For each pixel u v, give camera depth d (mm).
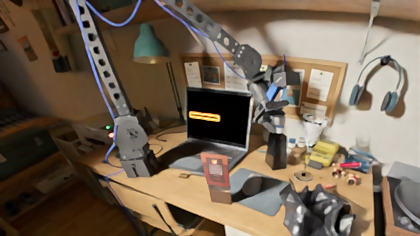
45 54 1127
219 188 464
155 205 602
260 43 646
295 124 809
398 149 696
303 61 622
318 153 705
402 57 509
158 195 531
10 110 1797
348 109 681
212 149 718
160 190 533
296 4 466
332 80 630
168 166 626
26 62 1296
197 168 609
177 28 710
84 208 1463
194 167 613
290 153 756
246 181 526
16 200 1278
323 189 496
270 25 593
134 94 1065
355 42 536
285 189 480
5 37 1180
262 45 648
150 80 950
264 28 606
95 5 615
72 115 1545
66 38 914
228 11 597
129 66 936
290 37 597
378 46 518
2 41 1235
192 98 692
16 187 1312
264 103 531
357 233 449
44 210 1415
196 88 670
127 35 809
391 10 387
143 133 490
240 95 630
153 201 600
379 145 719
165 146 756
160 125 951
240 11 593
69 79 1214
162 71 884
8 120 1655
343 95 657
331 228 403
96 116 995
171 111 1043
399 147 690
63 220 1347
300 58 619
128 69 953
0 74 1677
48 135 1199
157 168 623
